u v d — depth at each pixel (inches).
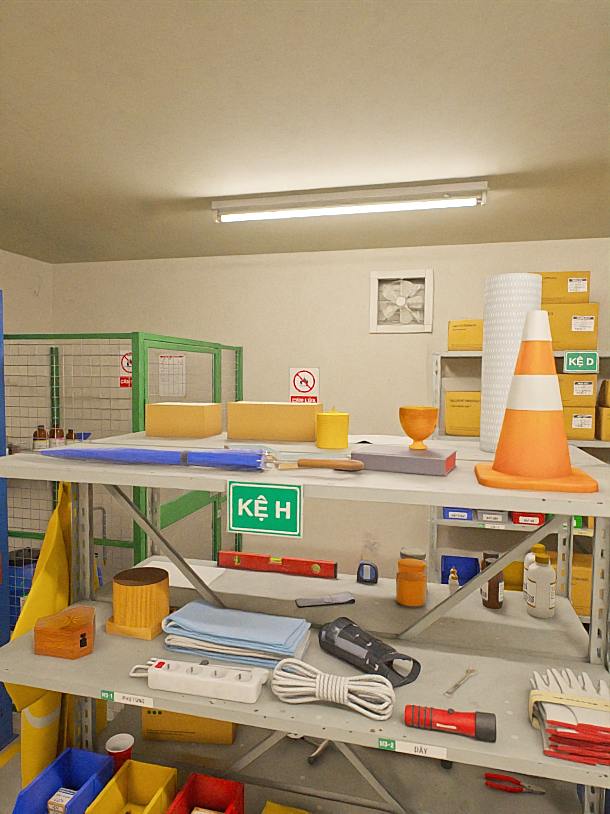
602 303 126.36
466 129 71.16
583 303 110.97
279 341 145.98
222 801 57.83
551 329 111.42
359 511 143.20
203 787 58.31
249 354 148.27
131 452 50.85
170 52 54.72
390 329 137.75
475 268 132.77
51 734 65.13
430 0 46.79
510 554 55.36
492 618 63.67
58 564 64.24
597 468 51.69
